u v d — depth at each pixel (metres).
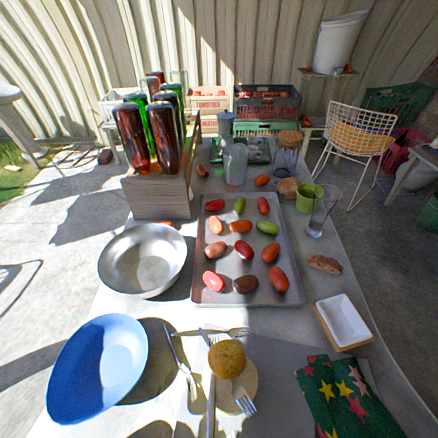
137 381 0.471
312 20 2.165
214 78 2.512
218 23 2.194
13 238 1.868
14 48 2.445
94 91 2.468
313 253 0.757
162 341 0.580
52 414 0.443
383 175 2.350
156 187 0.777
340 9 2.135
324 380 0.484
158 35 2.276
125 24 2.198
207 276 0.658
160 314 0.629
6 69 2.565
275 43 2.298
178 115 1.144
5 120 2.254
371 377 0.512
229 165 0.909
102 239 1.838
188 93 2.243
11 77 2.603
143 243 0.766
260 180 0.984
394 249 1.691
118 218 2.001
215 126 2.295
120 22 2.204
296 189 0.856
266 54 2.347
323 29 1.987
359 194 2.144
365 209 2.001
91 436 0.469
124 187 0.781
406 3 2.165
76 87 2.606
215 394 0.426
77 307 1.443
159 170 0.806
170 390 0.505
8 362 1.262
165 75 2.518
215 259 0.747
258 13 2.150
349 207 1.937
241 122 2.267
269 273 0.682
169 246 0.758
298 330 0.590
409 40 2.308
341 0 2.112
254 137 1.229
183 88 2.617
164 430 0.462
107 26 2.245
